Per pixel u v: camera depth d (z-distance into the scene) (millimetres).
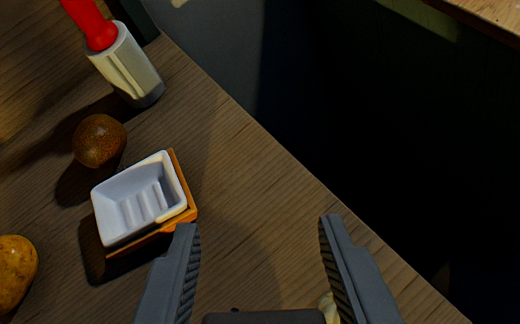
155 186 589
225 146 620
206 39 942
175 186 552
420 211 1197
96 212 569
